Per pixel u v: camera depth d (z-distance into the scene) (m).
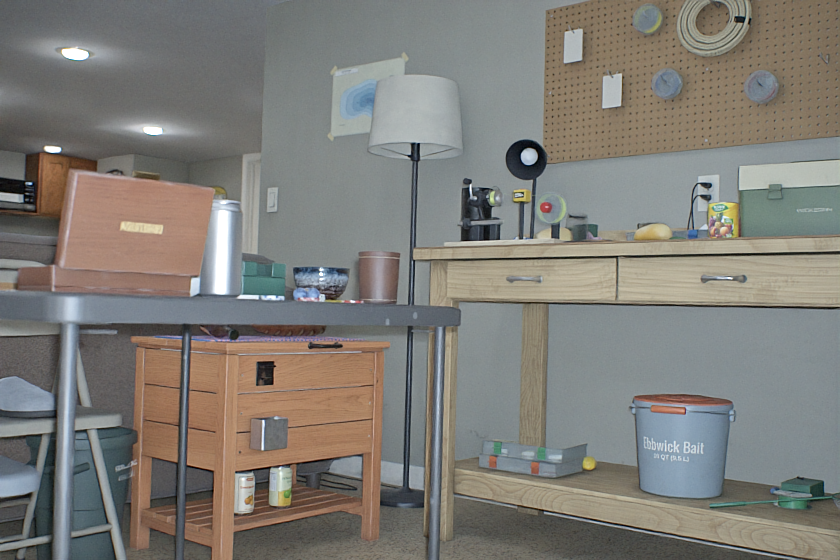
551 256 2.526
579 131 3.165
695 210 2.905
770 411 2.722
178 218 1.300
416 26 3.711
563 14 3.228
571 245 2.486
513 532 2.917
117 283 1.286
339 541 2.741
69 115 6.975
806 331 2.665
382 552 2.630
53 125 7.387
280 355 2.484
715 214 2.332
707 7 2.880
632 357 3.025
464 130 3.526
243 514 2.528
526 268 2.601
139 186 1.248
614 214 3.092
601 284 2.443
